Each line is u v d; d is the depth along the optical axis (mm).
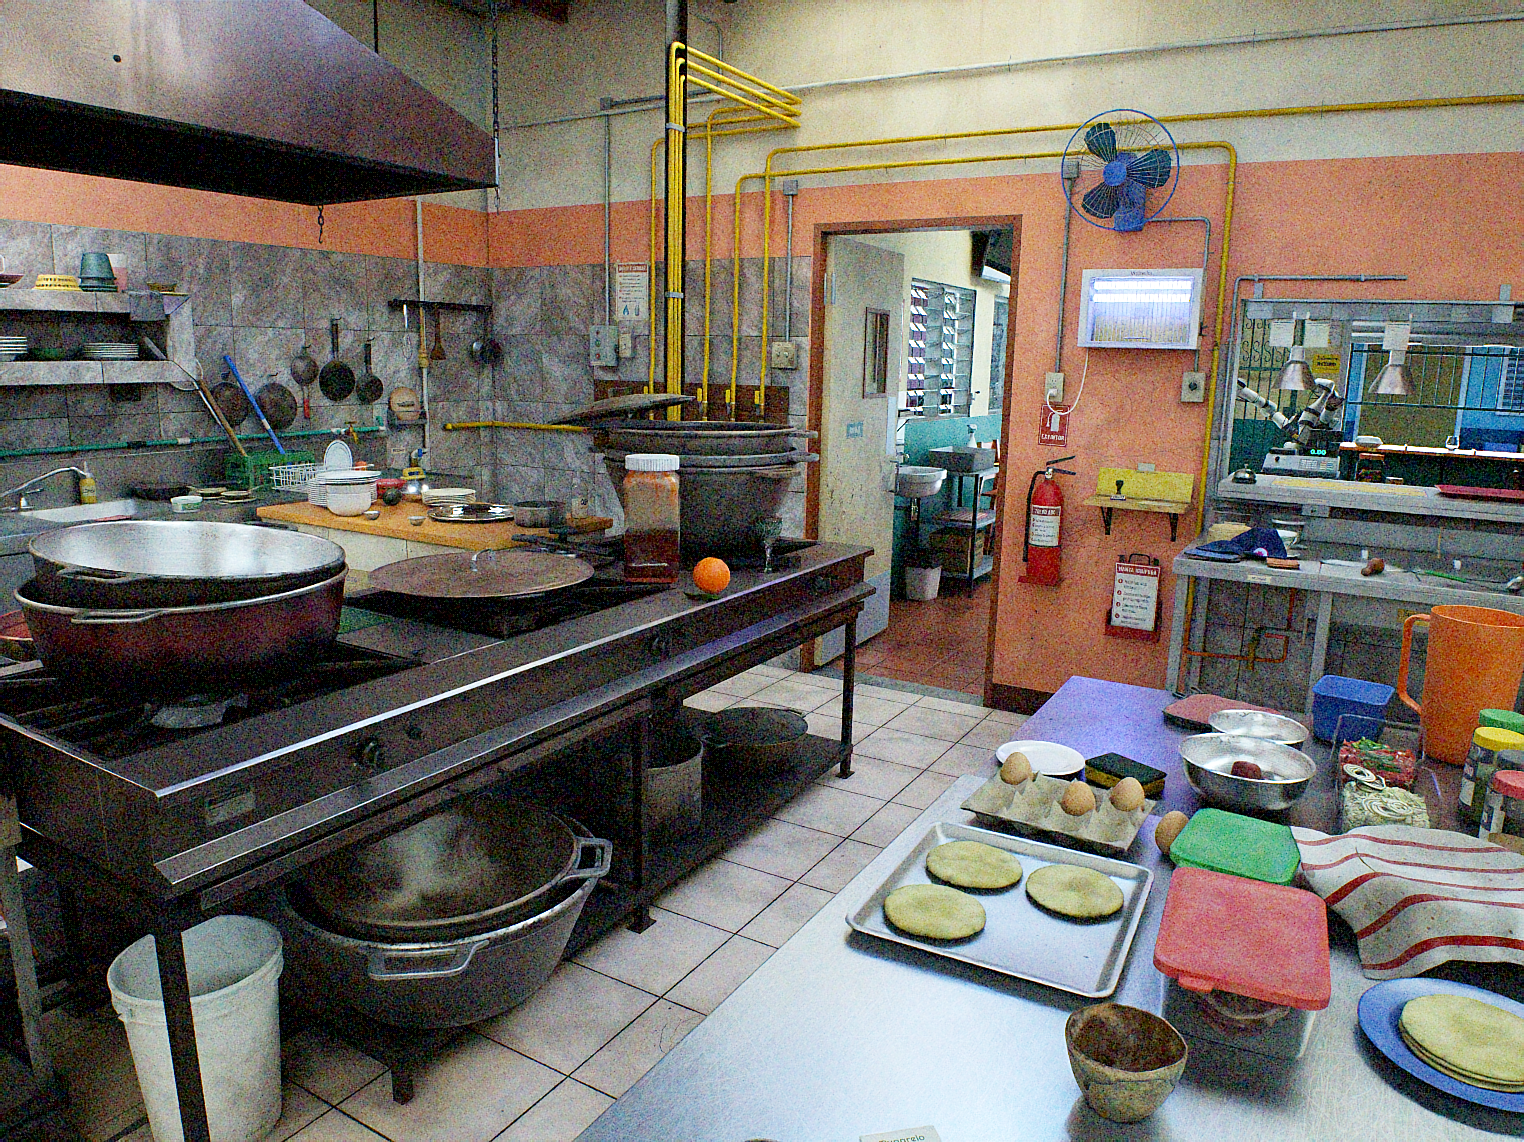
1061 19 3881
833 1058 865
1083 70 3874
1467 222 3338
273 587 1863
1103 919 1092
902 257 5301
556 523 3517
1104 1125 789
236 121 2066
